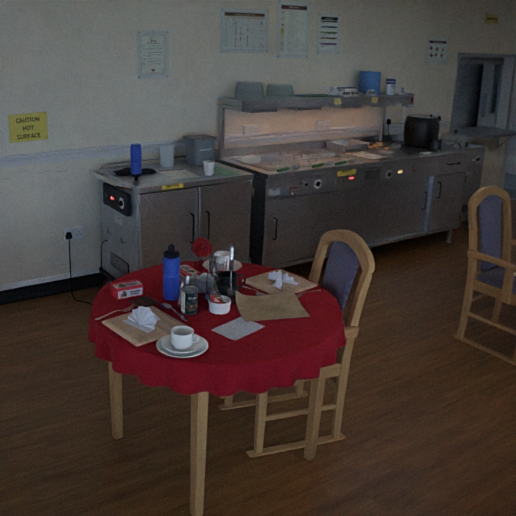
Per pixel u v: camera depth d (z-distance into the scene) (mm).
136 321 2446
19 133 4220
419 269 5145
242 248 4491
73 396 3335
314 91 5361
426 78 6016
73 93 4328
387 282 4875
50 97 4255
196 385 2190
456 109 8100
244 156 5083
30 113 4218
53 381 3480
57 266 4641
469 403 3212
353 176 4881
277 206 4591
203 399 2272
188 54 4674
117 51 4395
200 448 2339
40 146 4320
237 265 3025
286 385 2227
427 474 2678
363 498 2548
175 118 4775
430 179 5424
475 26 6181
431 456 2799
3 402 3265
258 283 2838
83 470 2746
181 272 2872
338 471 2723
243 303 2630
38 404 3254
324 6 5163
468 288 3803
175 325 2430
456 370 3548
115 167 4555
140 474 2724
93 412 3191
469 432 2965
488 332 4009
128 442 2950
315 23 5167
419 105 6069
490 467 2703
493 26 6326
